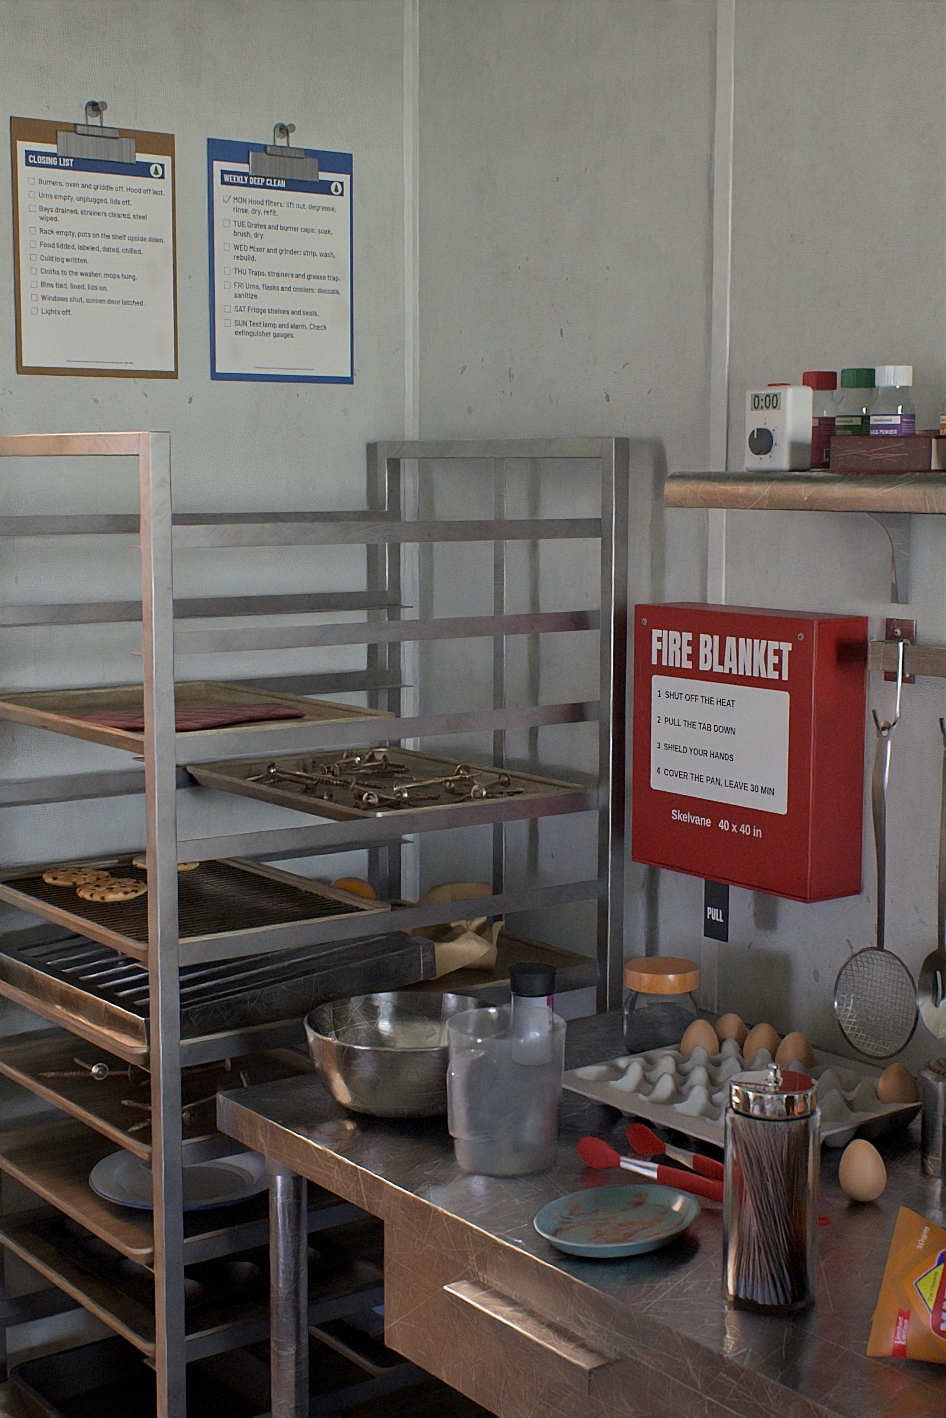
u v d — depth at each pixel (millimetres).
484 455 2635
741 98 2332
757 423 2087
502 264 2720
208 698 2653
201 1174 2457
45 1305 2638
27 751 2613
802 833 2213
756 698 2256
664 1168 1847
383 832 2309
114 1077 2503
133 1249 2185
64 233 2563
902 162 2145
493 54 2703
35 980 2408
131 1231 2297
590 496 2606
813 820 2206
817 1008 2340
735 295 2364
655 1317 1575
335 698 2888
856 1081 2091
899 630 2191
